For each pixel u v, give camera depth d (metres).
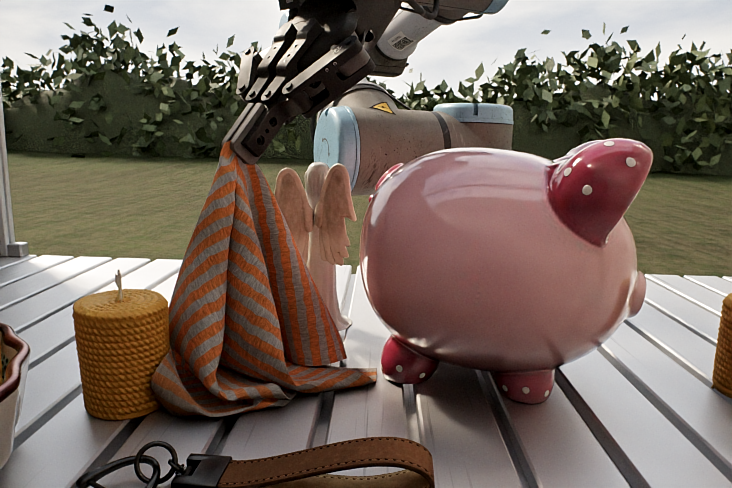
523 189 0.312
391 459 0.233
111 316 0.291
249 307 0.334
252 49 0.405
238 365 0.346
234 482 0.242
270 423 0.308
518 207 0.306
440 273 0.307
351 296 0.608
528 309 0.298
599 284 0.304
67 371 0.366
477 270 0.301
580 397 0.350
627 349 0.434
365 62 0.340
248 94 0.364
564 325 0.302
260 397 0.316
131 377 0.302
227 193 0.337
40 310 0.491
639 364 0.403
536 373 0.332
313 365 0.378
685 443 0.293
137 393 0.306
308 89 0.367
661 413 0.344
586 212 0.293
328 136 0.521
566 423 0.315
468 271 0.302
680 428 0.321
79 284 0.582
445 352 0.324
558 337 0.305
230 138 0.350
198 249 0.331
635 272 0.327
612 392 0.356
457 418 0.319
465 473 0.265
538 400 0.336
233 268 0.339
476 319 0.304
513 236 0.300
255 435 0.295
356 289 0.593
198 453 0.276
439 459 0.277
